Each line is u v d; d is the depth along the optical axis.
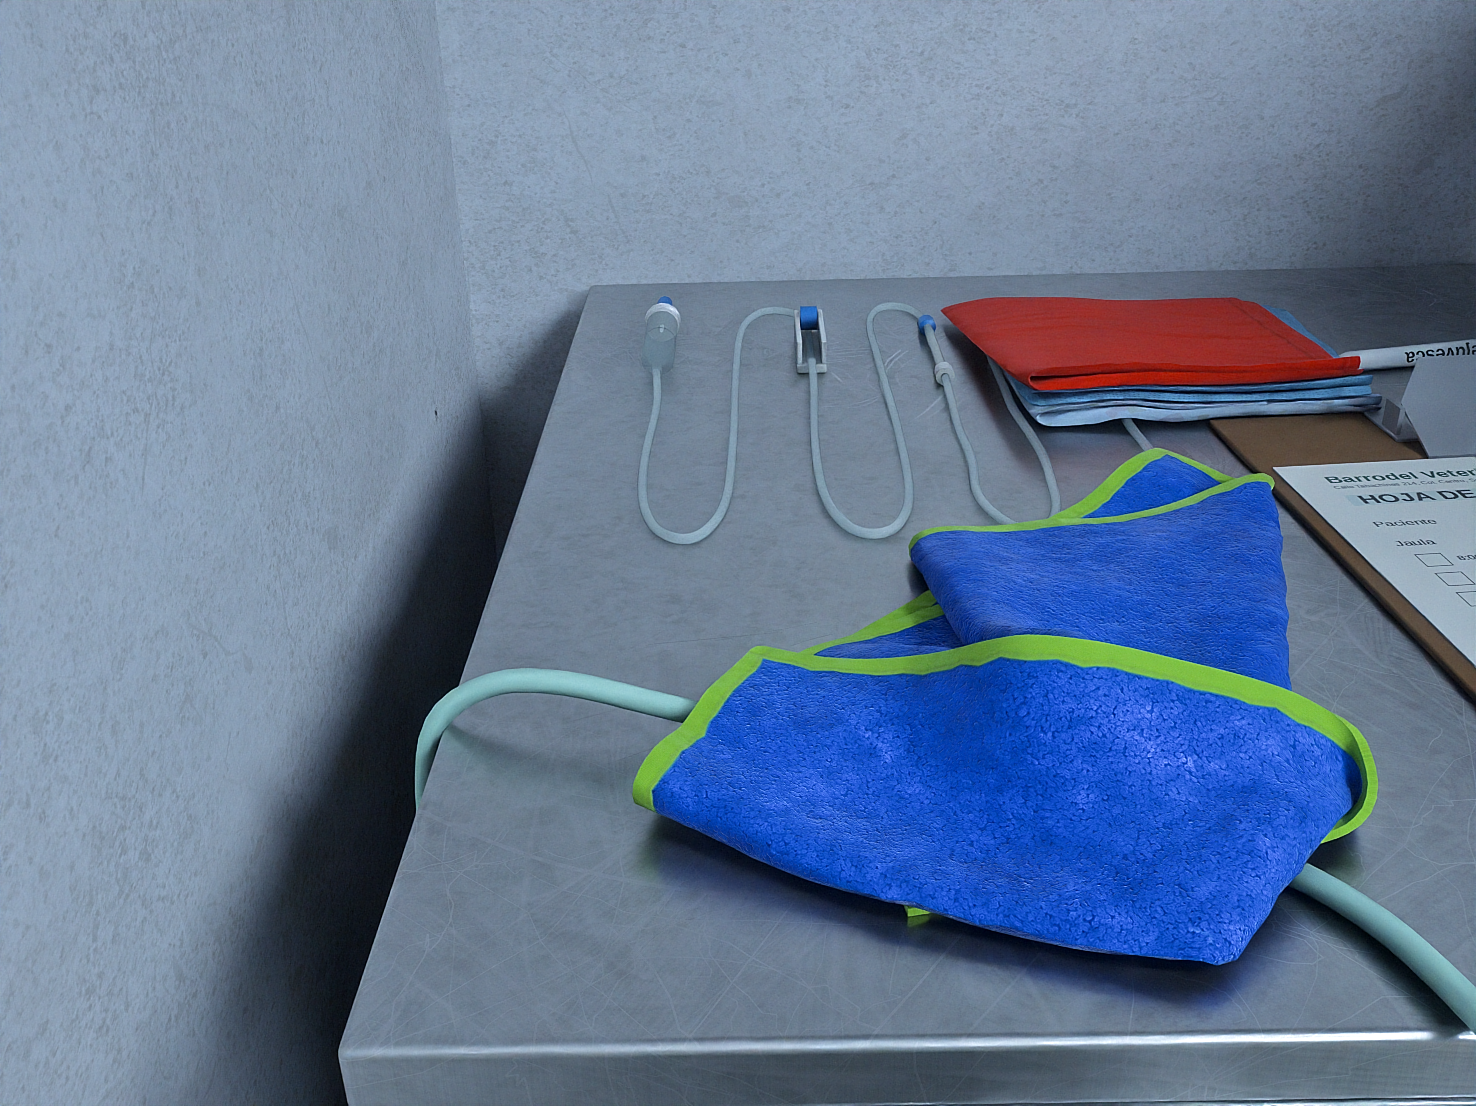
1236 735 0.360
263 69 0.503
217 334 0.454
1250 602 0.448
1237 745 0.359
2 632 0.322
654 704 0.402
